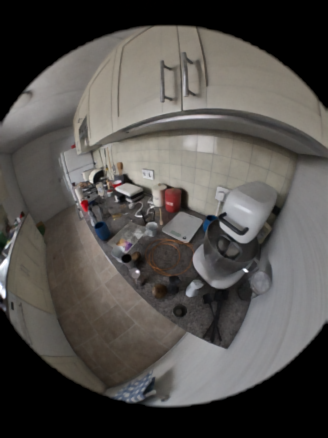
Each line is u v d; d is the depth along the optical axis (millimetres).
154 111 243
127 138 818
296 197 220
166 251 499
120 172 1090
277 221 369
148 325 731
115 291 1019
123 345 489
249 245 335
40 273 687
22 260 401
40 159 1314
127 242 540
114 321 711
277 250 278
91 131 596
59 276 966
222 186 546
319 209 83
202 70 87
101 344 423
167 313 277
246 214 195
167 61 90
